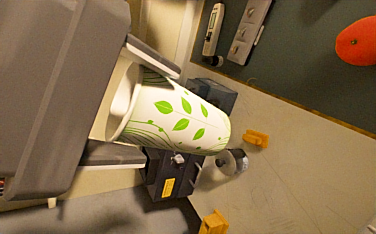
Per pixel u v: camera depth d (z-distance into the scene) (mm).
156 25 657
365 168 272
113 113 190
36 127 73
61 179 84
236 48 461
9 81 65
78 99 79
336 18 304
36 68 69
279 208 388
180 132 147
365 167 272
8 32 62
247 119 463
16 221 726
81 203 841
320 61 324
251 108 452
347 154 291
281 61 386
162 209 883
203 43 627
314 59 332
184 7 667
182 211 891
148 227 792
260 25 417
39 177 78
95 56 79
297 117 357
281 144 385
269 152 409
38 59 69
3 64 63
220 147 172
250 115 455
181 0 652
